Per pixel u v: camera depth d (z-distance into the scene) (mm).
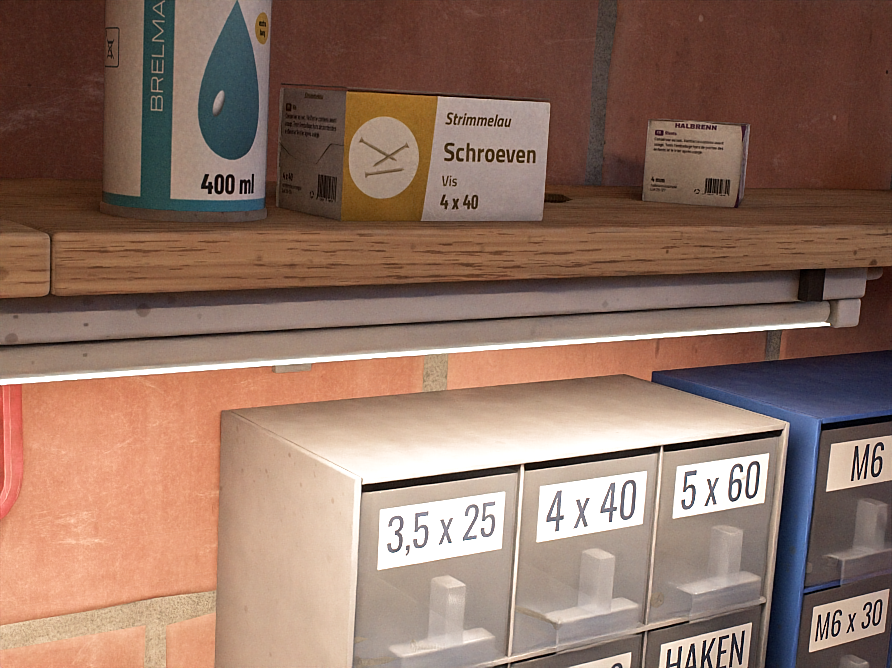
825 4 995
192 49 504
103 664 758
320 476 678
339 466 670
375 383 830
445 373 859
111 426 739
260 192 537
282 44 756
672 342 965
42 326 478
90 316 487
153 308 500
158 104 507
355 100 544
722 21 940
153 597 772
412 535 675
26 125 685
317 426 745
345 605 663
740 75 959
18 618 727
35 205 544
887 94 1051
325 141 559
